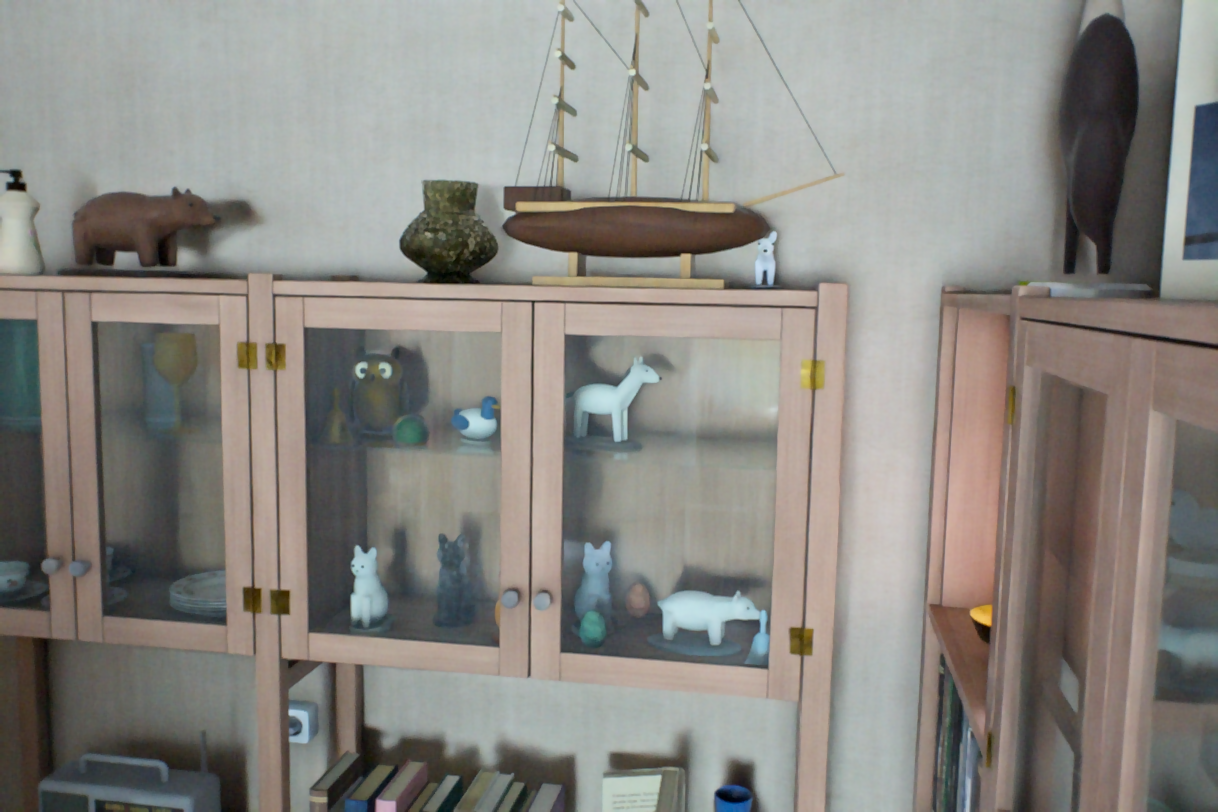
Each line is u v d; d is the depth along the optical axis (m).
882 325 1.773
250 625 1.673
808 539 1.506
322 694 2.030
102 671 2.108
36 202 1.795
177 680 2.081
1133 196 1.684
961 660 1.493
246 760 2.075
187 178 1.960
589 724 1.943
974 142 1.716
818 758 1.537
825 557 1.503
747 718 1.890
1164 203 1.677
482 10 1.830
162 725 2.099
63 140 1.994
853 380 1.792
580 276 1.588
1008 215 1.720
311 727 2.009
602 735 1.941
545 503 1.567
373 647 1.641
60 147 1.997
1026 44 1.686
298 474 1.630
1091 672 0.801
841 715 1.860
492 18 1.829
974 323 1.684
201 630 1.690
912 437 1.785
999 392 1.689
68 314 1.668
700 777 1.917
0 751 2.171
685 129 1.793
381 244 1.909
